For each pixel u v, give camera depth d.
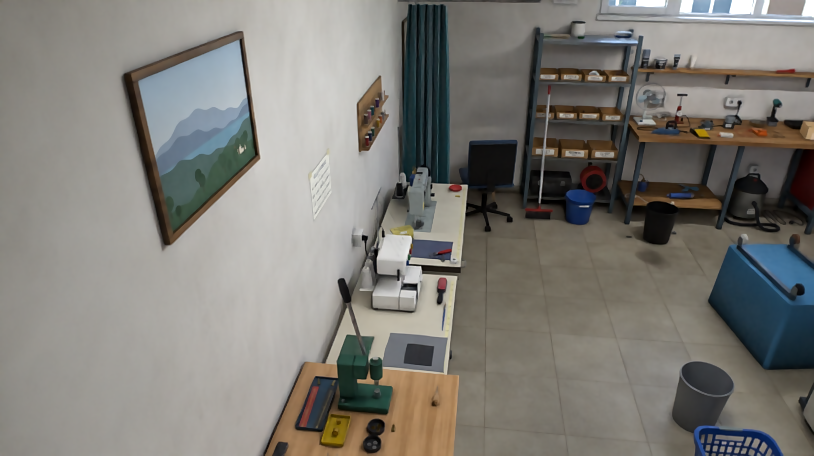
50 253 0.863
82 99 0.914
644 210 5.500
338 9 2.494
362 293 2.931
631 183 5.567
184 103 1.222
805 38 4.835
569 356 3.582
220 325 1.485
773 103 5.013
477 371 3.468
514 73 5.346
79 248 0.928
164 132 1.150
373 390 2.066
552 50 5.197
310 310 2.327
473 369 3.484
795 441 2.934
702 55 5.028
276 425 1.976
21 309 0.810
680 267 4.538
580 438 2.987
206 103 1.321
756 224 5.160
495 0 4.061
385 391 2.061
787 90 5.061
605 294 4.204
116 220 1.023
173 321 1.244
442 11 4.194
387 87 3.918
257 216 1.700
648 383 3.352
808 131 4.689
